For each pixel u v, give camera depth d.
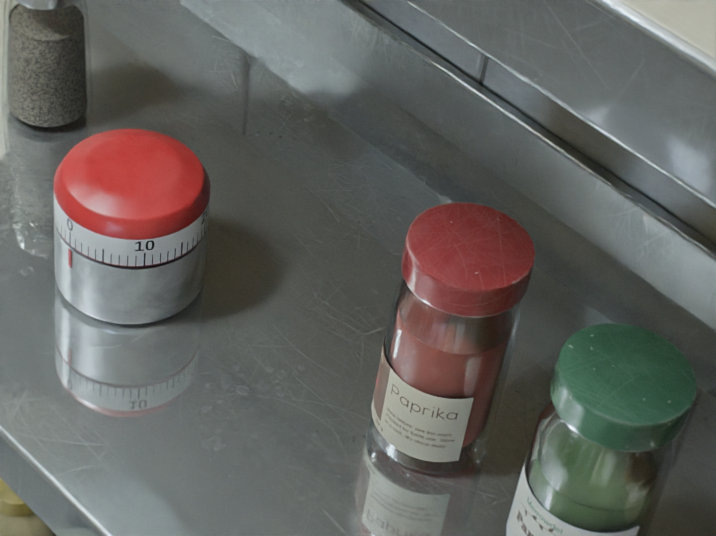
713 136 0.319
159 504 0.624
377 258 0.735
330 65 0.834
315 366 0.684
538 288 0.733
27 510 1.167
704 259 0.713
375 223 0.752
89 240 0.658
